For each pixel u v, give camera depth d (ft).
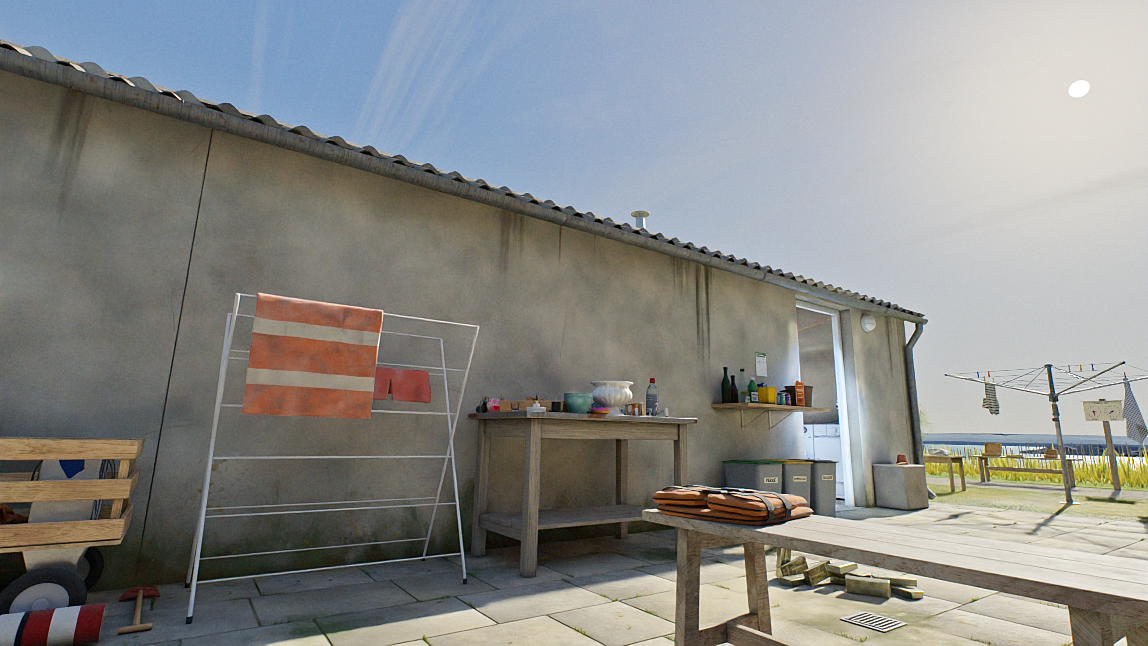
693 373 14.787
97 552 7.270
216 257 8.898
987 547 3.725
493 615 6.840
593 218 12.973
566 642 5.999
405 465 10.093
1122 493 26.204
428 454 10.366
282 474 8.954
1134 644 3.215
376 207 10.532
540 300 12.345
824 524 4.595
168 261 8.524
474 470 10.837
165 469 8.110
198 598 7.284
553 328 12.428
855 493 18.920
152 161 8.606
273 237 9.424
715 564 9.834
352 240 10.177
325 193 10.031
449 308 11.066
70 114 8.120
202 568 8.178
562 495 11.888
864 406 19.476
